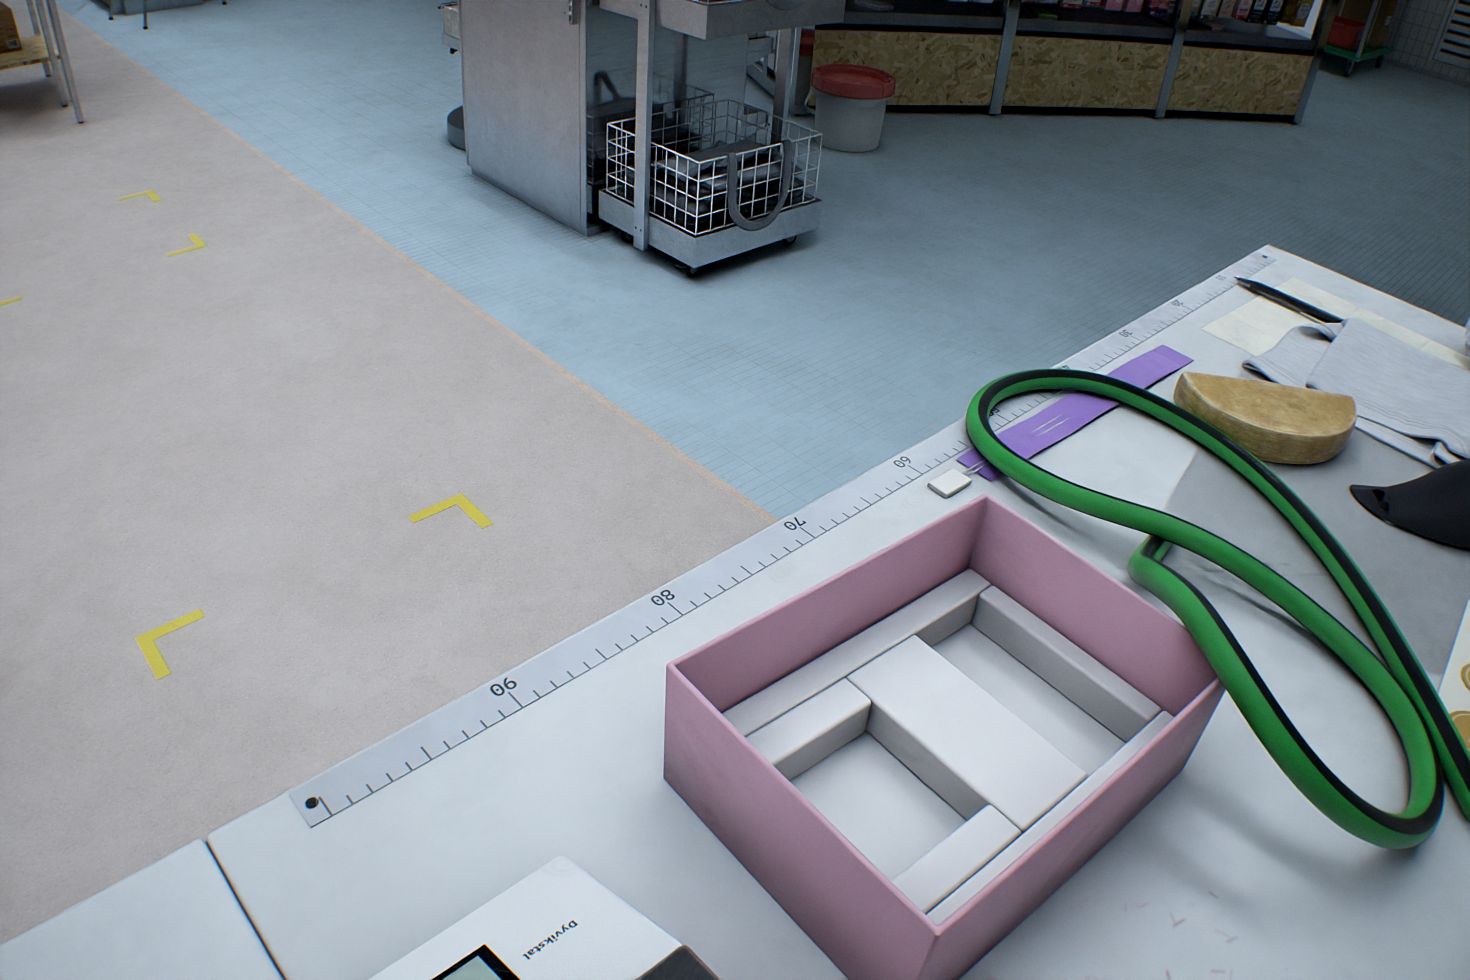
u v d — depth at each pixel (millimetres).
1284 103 4848
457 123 3587
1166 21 4572
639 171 2730
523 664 497
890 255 3073
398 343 2453
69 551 1765
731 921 394
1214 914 405
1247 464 666
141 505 1889
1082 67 4403
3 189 3151
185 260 2764
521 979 336
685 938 386
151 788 1381
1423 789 438
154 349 2362
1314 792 385
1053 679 496
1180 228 3499
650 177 2764
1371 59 6899
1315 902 410
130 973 348
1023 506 631
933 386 2461
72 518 1839
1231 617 559
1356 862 427
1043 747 439
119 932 361
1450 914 405
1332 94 5689
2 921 1186
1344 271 3337
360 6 5546
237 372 2301
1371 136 4964
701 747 405
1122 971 383
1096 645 485
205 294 2604
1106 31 4345
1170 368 788
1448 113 5718
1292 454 683
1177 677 451
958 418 2352
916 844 421
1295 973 382
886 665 474
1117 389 731
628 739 465
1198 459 690
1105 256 3217
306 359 2366
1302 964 386
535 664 497
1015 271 3054
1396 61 6843
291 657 1615
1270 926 400
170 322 2473
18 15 5300
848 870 346
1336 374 775
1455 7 6420
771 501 2051
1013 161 3923
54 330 2408
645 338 2550
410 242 2929
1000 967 383
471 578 1805
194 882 382
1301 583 649
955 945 340
